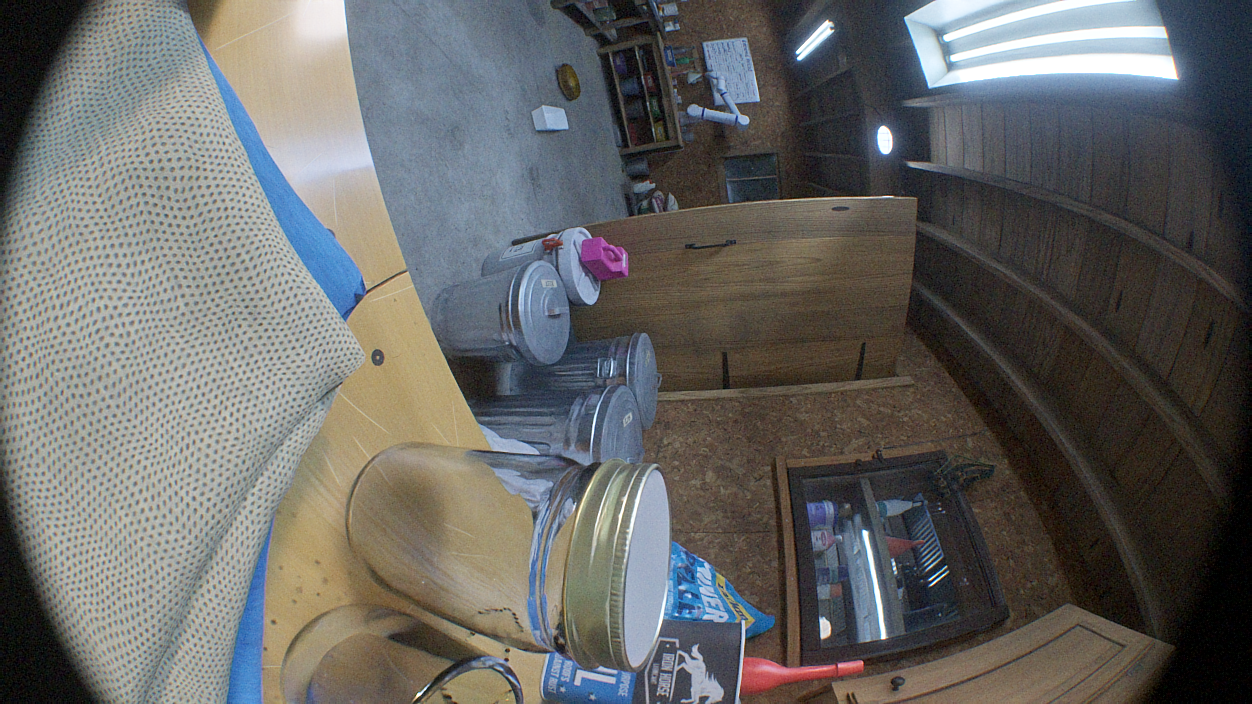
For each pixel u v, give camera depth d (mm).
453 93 1263
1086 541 375
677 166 4425
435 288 1247
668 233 1565
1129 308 311
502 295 1109
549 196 2218
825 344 1651
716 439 1613
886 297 1441
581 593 72
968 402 1279
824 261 1449
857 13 1253
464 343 1202
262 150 67
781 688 629
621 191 4014
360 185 125
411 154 1083
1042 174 643
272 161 72
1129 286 302
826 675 173
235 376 59
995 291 1145
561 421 1136
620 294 1777
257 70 60
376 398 135
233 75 51
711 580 897
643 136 4304
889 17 1262
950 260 1541
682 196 4626
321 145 100
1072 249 573
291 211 82
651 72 3501
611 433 1100
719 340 1783
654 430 1763
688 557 918
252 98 63
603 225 1612
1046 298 688
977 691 201
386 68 878
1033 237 800
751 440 1552
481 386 1492
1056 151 518
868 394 1586
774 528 1131
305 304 81
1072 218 538
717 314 1714
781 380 1817
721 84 3433
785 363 1761
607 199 3458
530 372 1672
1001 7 336
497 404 1310
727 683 184
